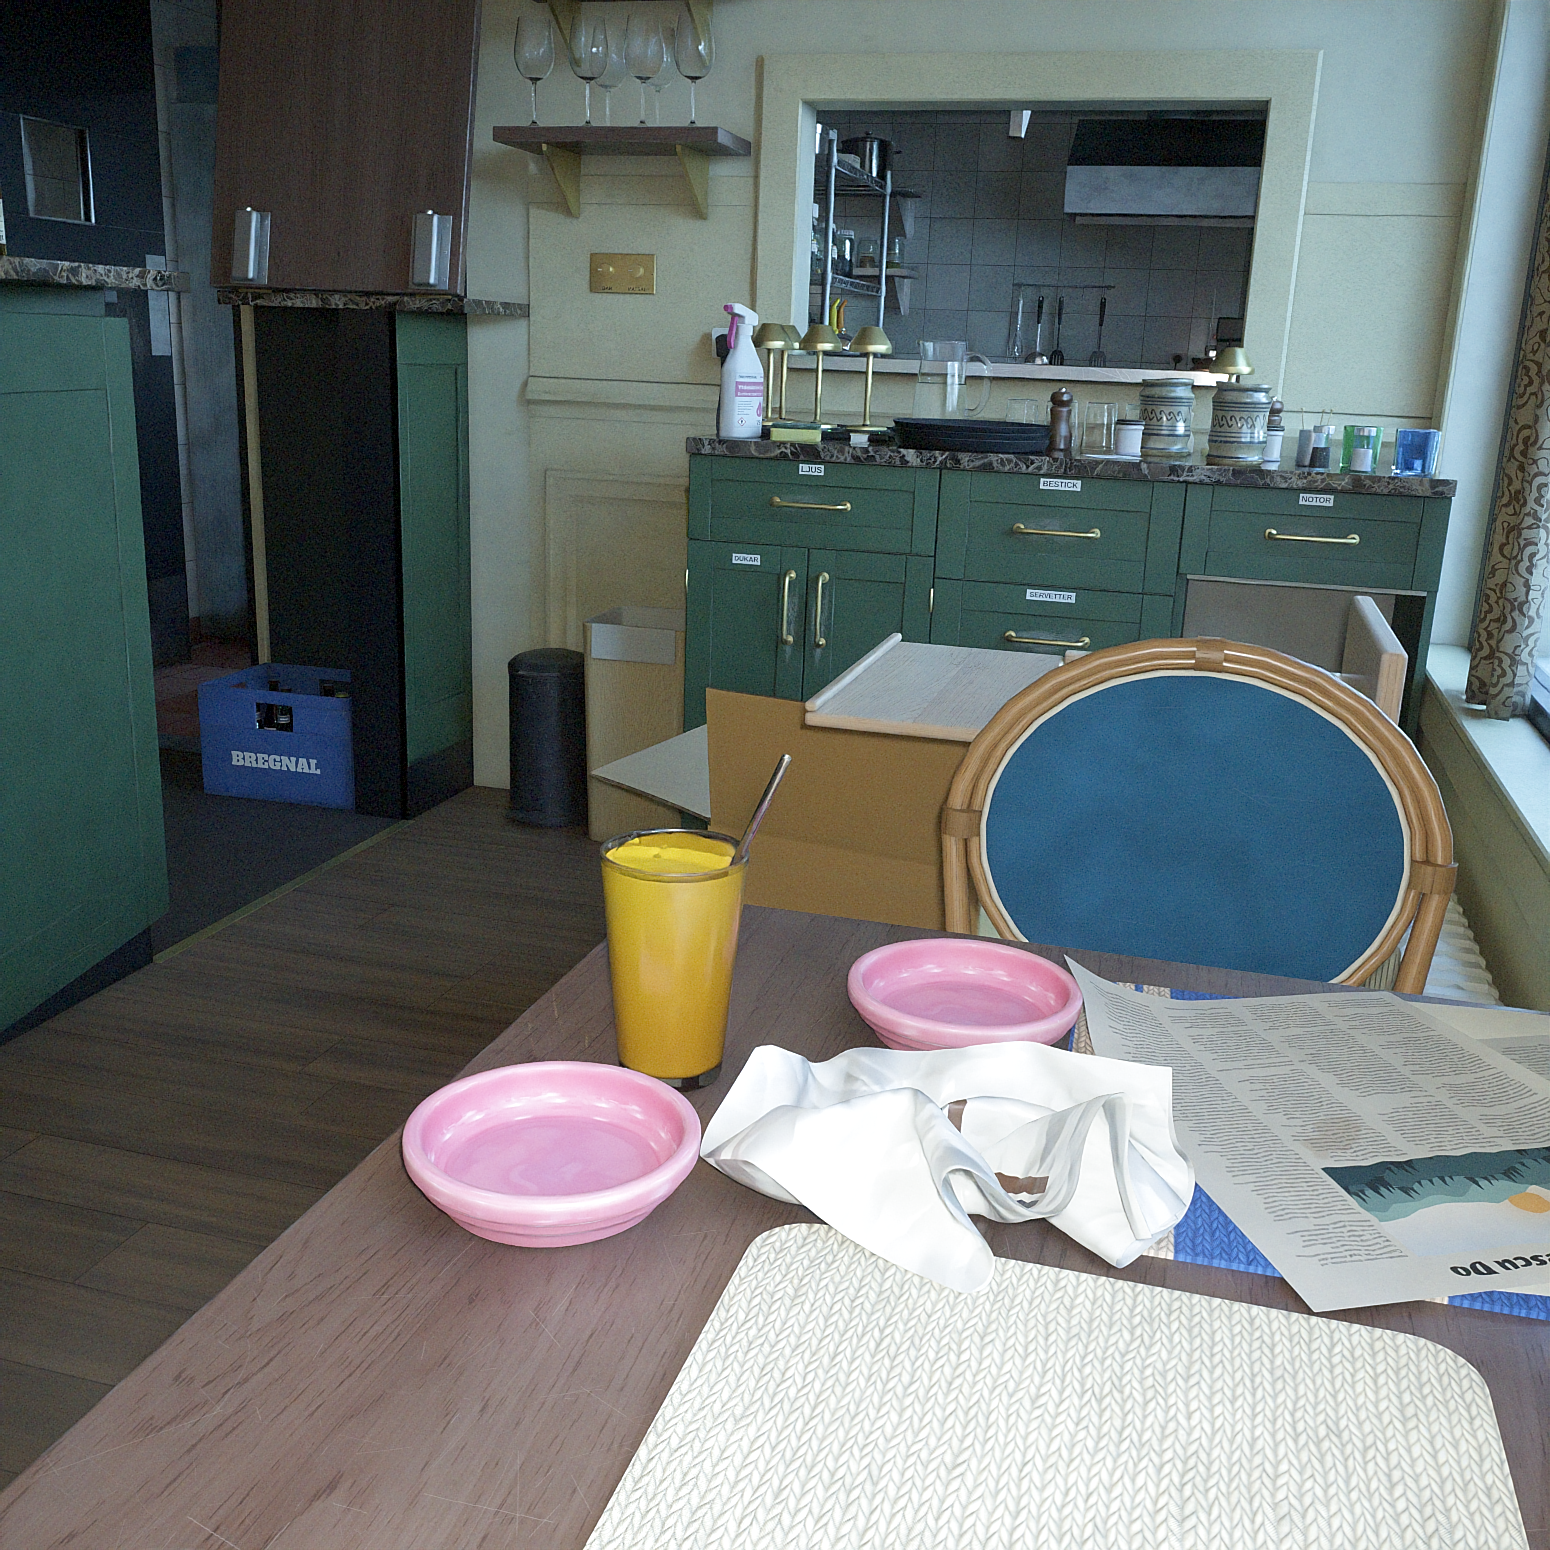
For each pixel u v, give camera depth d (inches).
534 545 145.09
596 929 116.89
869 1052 28.39
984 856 51.59
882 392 132.44
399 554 135.02
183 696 185.40
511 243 138.74
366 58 127.09
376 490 134.11
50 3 168.61
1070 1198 23.16
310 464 149.68
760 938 37.31
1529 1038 32.98
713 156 131.98
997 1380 21.30
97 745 95.91
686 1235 24.71
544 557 145.11
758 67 129.17
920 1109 24.66
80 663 93.37
